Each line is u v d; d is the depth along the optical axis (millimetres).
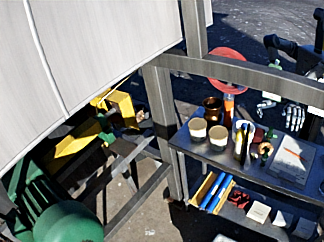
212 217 1671
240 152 983
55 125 386
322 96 436
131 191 1865
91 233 672
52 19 309
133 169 2218
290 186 842
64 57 361
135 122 1388
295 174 878
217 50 656
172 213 1765
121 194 1990
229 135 1171
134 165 2259
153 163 2246
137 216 1783
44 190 755
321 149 952
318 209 1434
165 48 597
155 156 1575
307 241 1076
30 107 331
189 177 2041
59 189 831
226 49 643
